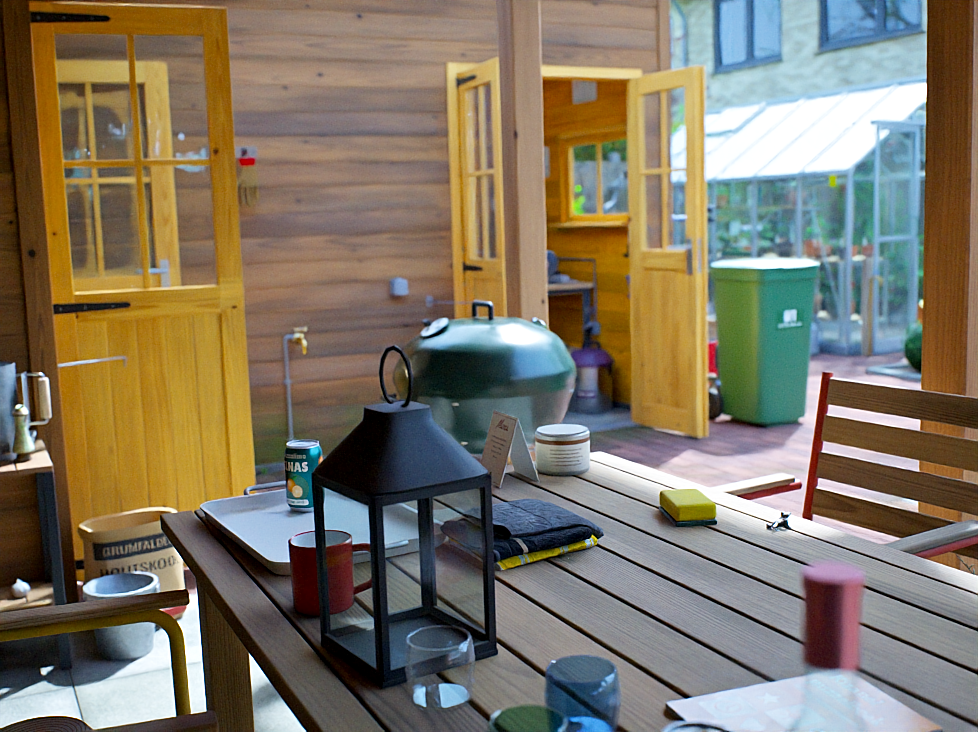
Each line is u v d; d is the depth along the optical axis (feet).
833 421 7.703
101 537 10.708
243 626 4.378
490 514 3.926
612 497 6.198
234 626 4.521
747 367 20.348
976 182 7.183
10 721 9.035
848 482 7.544
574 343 24.457
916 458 7.091
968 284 7.255
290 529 5.726
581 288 23.403
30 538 11.275
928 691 3.567
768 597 4.505
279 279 17.754
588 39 19.801
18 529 11.219
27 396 10.407
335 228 18.080
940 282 7.444
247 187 17.140
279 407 17.987
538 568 4.986
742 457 18.001
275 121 17.442
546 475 6.780
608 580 4.789
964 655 3.842
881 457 17.649
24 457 10.018
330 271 18.122
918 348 25.486
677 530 5.509
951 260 7.343
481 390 10.328
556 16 19.463
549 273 23.297
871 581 4.650
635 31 20.222
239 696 6.076
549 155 24.694
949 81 7.218
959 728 3.302
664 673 3.794
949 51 7.194
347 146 18.017
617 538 5.408
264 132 17.383
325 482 3.946
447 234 18.986
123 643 10.223
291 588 4.817
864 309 29.462
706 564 4.959
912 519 7.075
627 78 20.228
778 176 31.337
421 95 18.493
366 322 18.501
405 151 18.476
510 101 12.857
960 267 7.281
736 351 20.573
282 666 3.962
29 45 10.723
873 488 7.360
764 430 20.155
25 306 10.984
